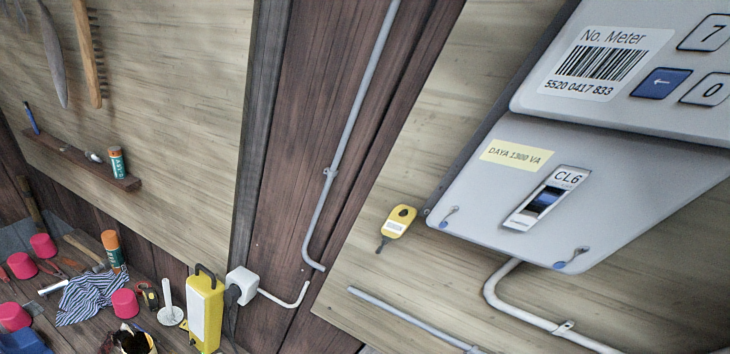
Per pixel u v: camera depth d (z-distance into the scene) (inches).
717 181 6.49
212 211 21.61
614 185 7.47
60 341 33.47
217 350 32.07
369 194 13.30
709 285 8.35
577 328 10.95
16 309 32.74
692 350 9.29
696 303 8.70
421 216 12.26
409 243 13.33
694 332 9.05
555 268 9.10
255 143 16.46
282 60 13.32
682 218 8.03
